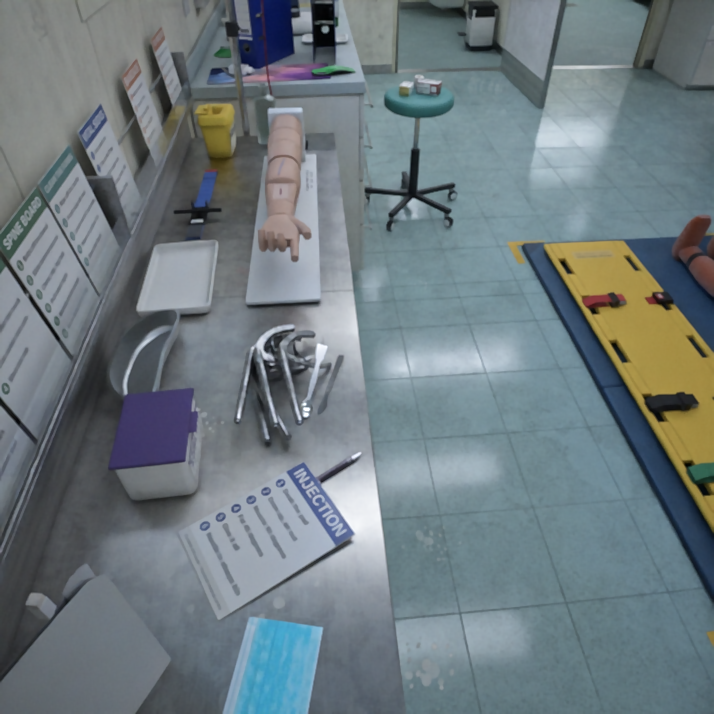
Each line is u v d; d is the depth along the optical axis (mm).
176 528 779
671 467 1740
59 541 763
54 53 904
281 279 1199
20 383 686
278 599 705
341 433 903
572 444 1848
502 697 1297
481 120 4007
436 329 2286
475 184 3251
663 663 1347
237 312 1136
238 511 791
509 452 1826
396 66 4813
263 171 1594
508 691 1306
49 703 466
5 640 650
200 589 714
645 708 1275
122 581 722
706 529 1580
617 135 3806
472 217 2965
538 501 1689
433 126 3923
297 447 883
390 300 2432
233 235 1359
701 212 3007
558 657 1361
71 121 958
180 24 1809
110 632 519
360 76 1905
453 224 2911
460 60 5138
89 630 488
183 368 1016
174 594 709
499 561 1548
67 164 880
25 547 708
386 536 1607
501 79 4717
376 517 791
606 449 1831
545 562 1545
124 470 753
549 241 2785
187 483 795
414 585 1500
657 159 3515
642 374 1983
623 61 5138
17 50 788
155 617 688
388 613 691
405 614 1443
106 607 501
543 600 1466
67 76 949
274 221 1156
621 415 1900
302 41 2210
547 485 1731
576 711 1273
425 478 1753
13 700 425
